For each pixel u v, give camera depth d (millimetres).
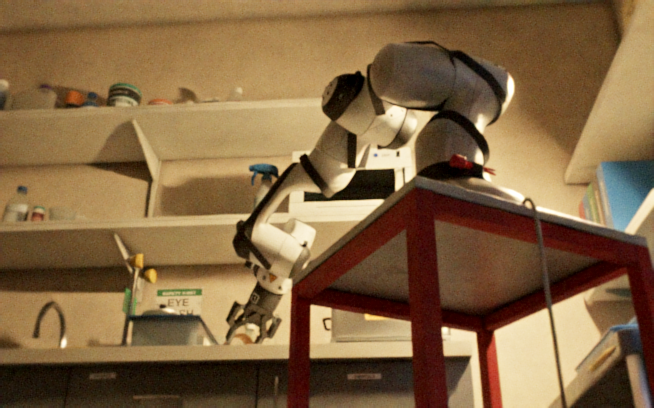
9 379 1538
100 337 2182
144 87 2639
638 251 966
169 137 2331
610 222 1903
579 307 2109
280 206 2352
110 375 1524
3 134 2319
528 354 2055
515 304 1174
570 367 2027
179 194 2405
